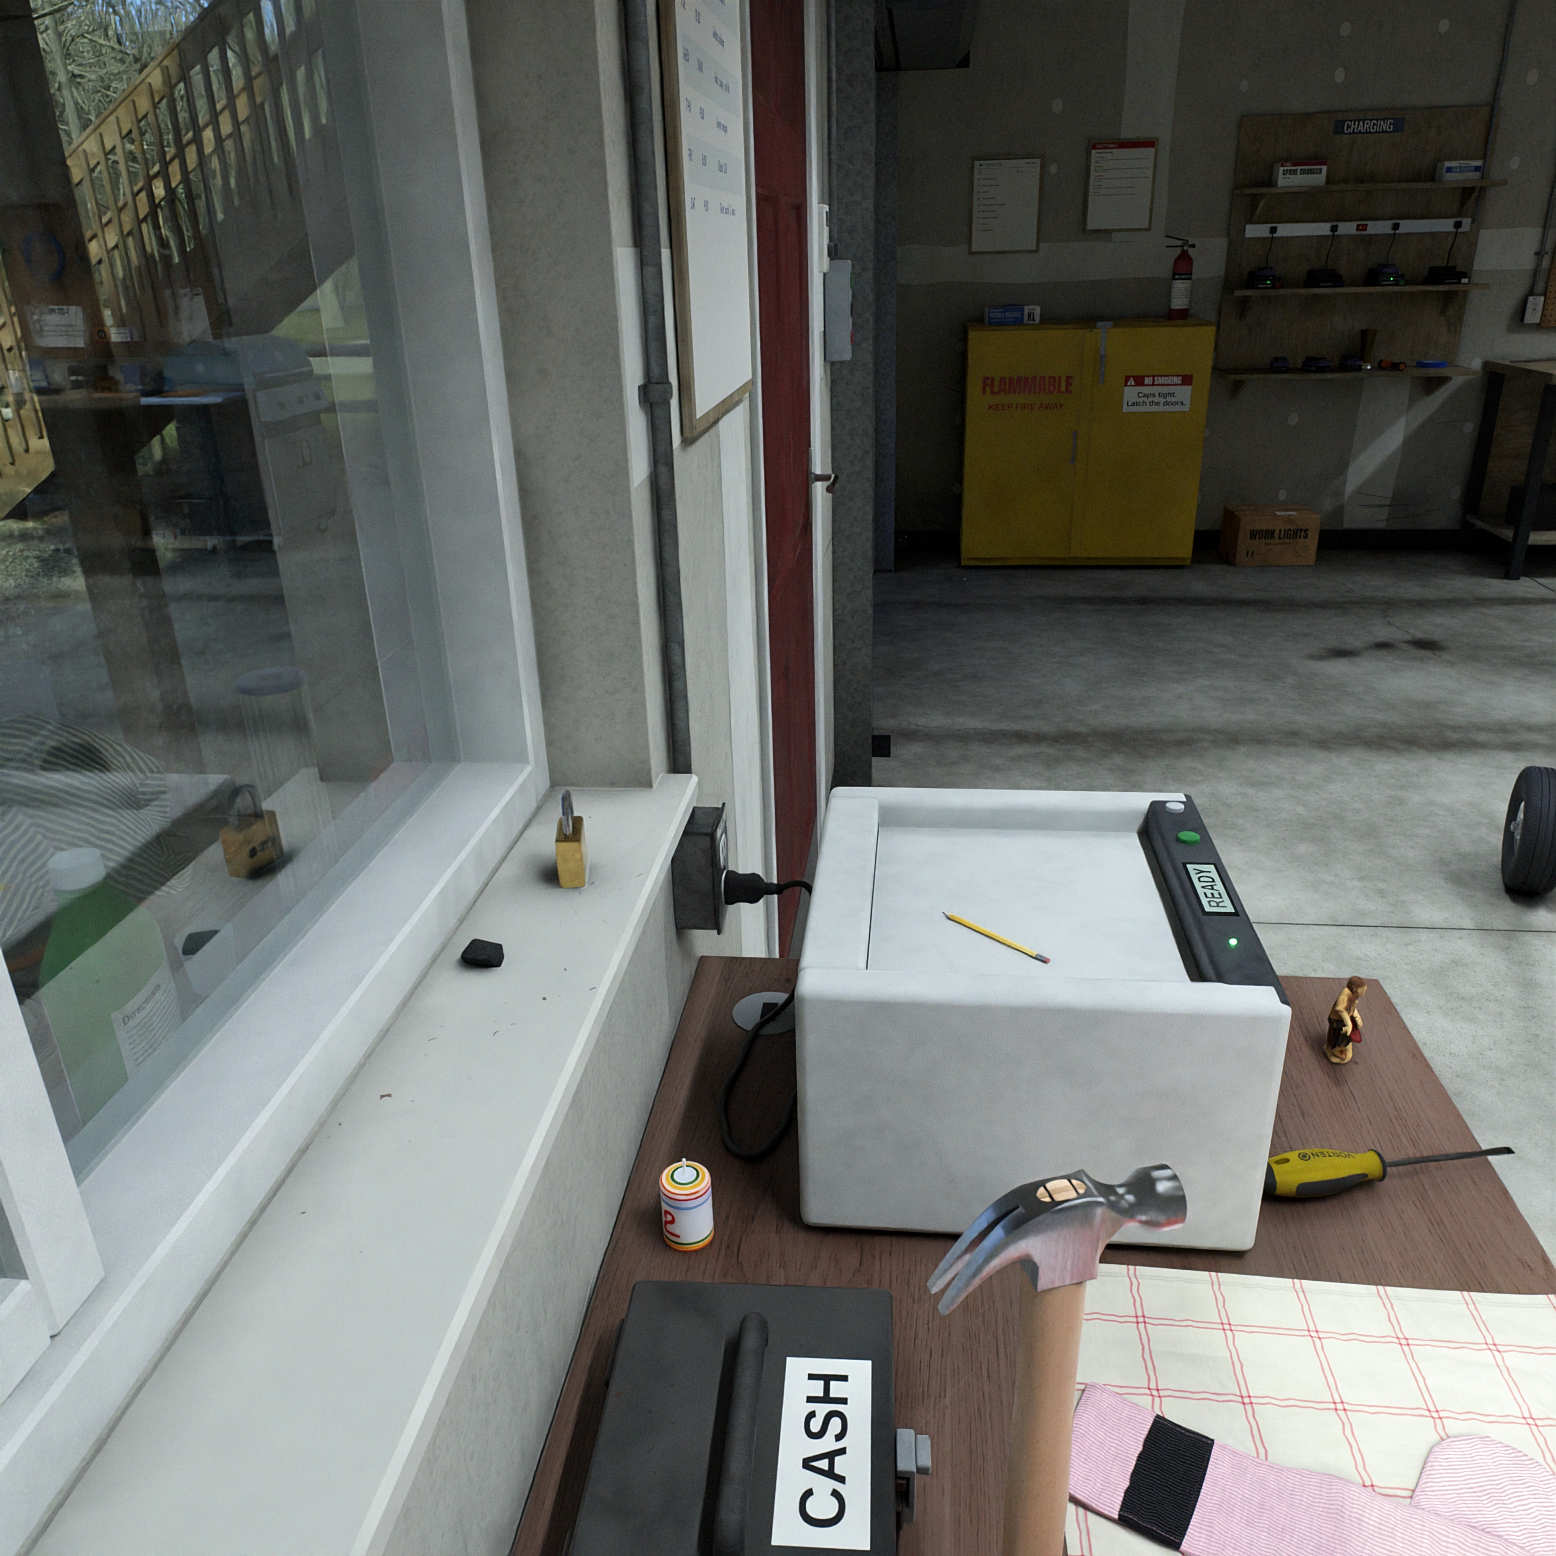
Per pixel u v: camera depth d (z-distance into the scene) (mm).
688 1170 960
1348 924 2846
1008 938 997
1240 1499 757
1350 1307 894
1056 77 5549
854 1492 705
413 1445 511
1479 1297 899
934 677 4553
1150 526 5843
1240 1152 897
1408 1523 729
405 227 909
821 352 2849
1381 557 6047
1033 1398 585
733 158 1417
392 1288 582
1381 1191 1002
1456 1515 741
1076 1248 547
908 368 6111
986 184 5738
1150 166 5635
